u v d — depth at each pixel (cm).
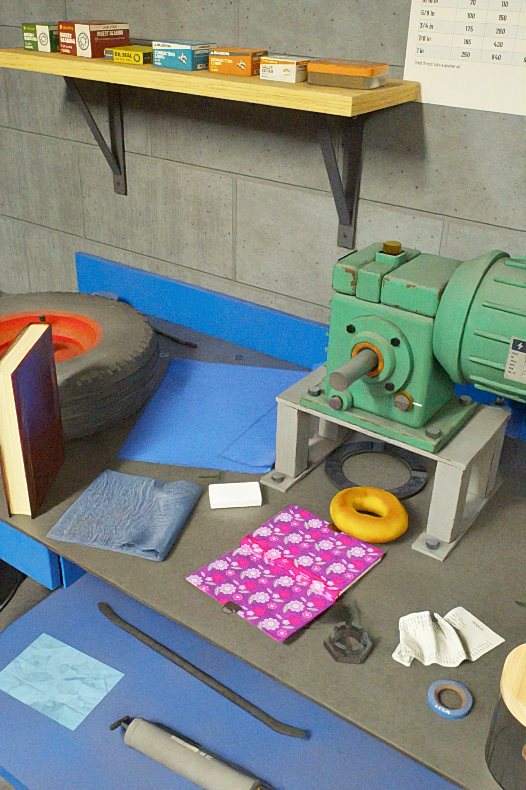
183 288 155.4
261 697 168.7
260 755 156.4
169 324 160.4
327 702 79.9
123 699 167.3
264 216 139.7
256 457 118.0
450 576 96.7
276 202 137.1
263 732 161.1
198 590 93.5
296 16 121.5
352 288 95.6
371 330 95.0
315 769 154.0
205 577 93.6
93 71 122.9
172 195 150.4
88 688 169.5
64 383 115.7
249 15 126.1
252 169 137.3
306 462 114.7
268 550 98.4
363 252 99.3
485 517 107.2
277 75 110.0
